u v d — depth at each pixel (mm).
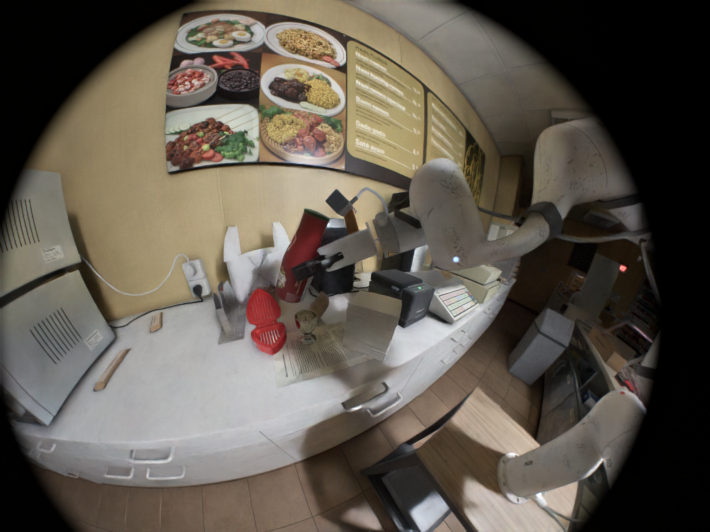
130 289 421
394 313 270
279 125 371
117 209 259
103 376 174
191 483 378
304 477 606
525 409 669
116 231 293
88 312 196
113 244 305
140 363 256
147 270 437
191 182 375
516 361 979
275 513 421
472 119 541
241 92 236
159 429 149
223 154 360
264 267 515
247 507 422
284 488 543
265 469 525
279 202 568
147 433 134
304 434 379
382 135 508
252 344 367
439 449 227
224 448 261
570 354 501
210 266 576
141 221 341
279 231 497
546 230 54
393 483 431
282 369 304
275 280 559
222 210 486
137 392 189
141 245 381
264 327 395
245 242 597
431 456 219
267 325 402
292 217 626
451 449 220
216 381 261
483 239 110
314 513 439
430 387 1103
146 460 130
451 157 693
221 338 368
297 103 333
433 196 121
